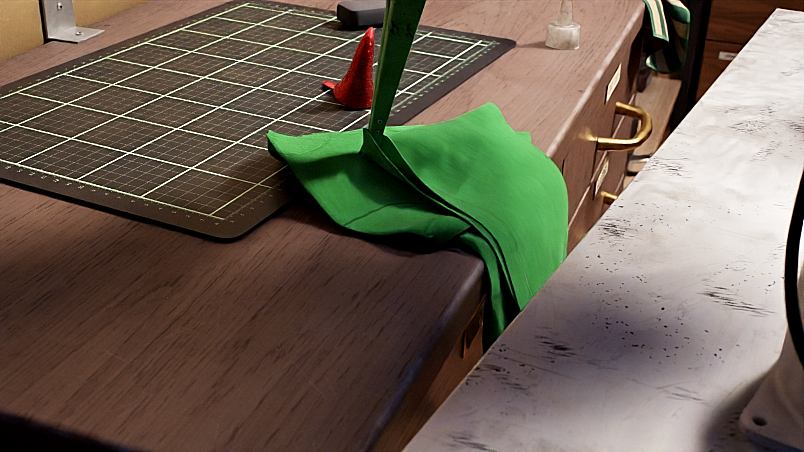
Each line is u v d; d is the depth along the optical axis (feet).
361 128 2.341
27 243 1.818
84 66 2.691
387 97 1.970
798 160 2.205
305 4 3.354
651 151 6.819
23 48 2.854
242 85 2.587
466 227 1.846
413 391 1.500
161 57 2.777
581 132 2.806
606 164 3.451
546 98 2.588
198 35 2.973
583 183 3.031
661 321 1.596
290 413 1.399
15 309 1.618
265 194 2.008
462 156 2.065
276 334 1.575
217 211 1.935
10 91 2.503
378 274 1.753
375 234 1.853
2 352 1.510
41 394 1.421
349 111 2.439
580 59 2.895
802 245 1.843
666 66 3.999
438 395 1.768
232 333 1.574
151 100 2.471
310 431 1.365
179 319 1.606
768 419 1.351
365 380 1.473
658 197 2.012
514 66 2.819
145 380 1.458
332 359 1.519
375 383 1.467
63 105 2.424
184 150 2.197
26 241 1.824
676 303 1.646
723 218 1.935
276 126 2.338
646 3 3.521
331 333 1.582
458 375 1.889
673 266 1.758
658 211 1.955
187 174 2.084
